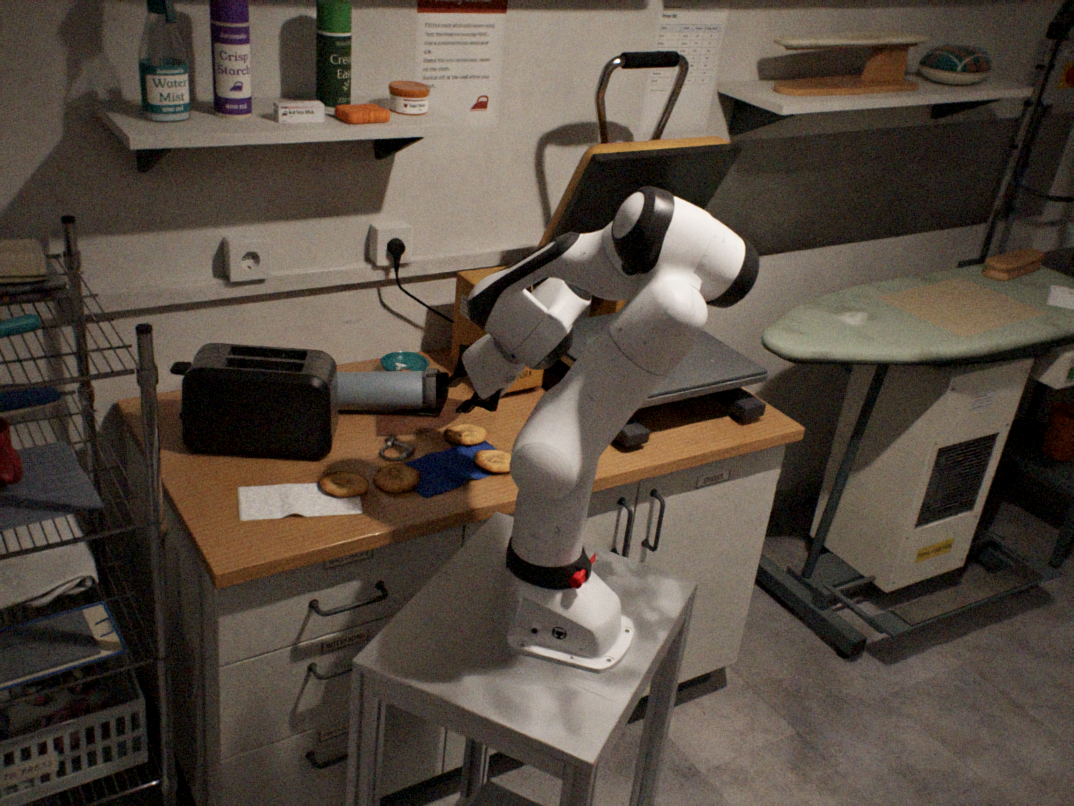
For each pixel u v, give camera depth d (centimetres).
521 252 263.9
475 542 194.8
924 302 295.1
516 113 249.5
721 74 275.2
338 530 195.8
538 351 181.4
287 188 229.0
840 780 265.0
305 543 191.5
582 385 152.6
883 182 323.4
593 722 159.0
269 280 233.1
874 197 324.3
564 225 233.6
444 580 184.4
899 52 283.8
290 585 195.2
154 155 199.3
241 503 200.2
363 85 227.9
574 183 228.2
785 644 306.6
